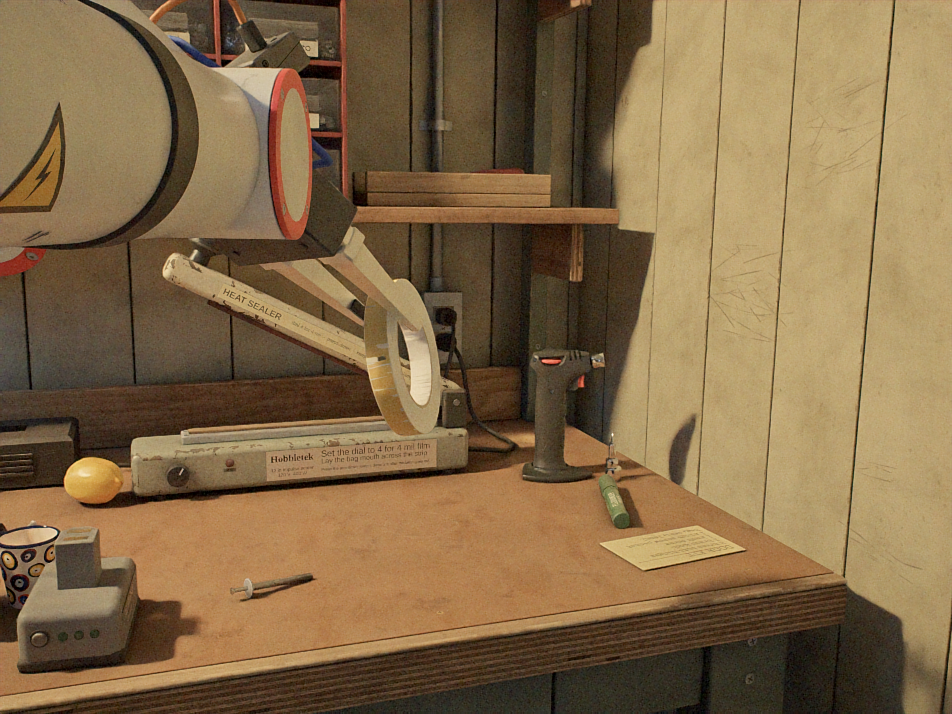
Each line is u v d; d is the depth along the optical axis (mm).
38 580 753
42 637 691
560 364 1164
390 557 928
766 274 1087
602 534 999
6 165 208
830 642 1012
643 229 1349
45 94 216
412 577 881
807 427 1031
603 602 833
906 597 906
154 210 307
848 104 950
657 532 1007
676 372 1281
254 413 1355
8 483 1108
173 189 309
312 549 945
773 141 1064
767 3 1063
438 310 1419
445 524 1021
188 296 1347
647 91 1321
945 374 850
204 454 1088
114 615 707
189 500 1087
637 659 886
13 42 203
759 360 1107
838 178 968
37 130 215
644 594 851
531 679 845
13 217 229
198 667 713
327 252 589
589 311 1524
